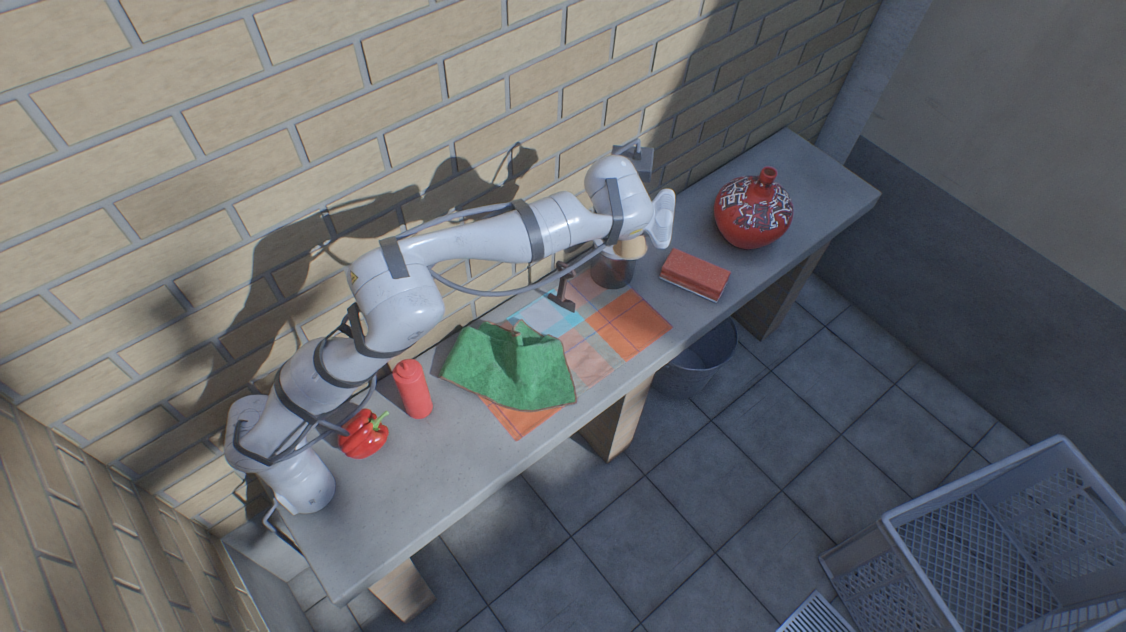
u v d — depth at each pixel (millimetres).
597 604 1792
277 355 1120
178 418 1071
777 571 1858
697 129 1550
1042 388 1961
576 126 1229
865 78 1884
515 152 1163
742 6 1315
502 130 1100
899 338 2296
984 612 1819
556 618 1769
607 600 1799
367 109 891
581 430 2034
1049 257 1740
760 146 1829
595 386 1395
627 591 1814
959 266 1964
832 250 2326
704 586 1829
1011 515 1974
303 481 1116
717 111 1553
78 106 660
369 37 820
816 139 2128
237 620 1168
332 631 1731
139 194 765
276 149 842
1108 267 1639
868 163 2023
